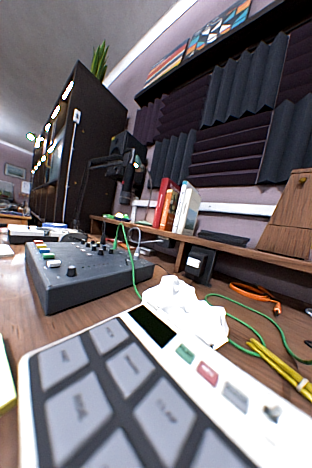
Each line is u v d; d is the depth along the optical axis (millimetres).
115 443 52
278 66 402
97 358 93
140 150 736
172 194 481
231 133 517
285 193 295
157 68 787
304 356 166
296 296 396
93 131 802
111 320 129
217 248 339
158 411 67
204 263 339
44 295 157
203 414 71
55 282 168
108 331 115
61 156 716
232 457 52
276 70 403
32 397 63
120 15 750
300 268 238
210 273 365
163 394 76
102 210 996
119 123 919
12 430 66
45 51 1007
